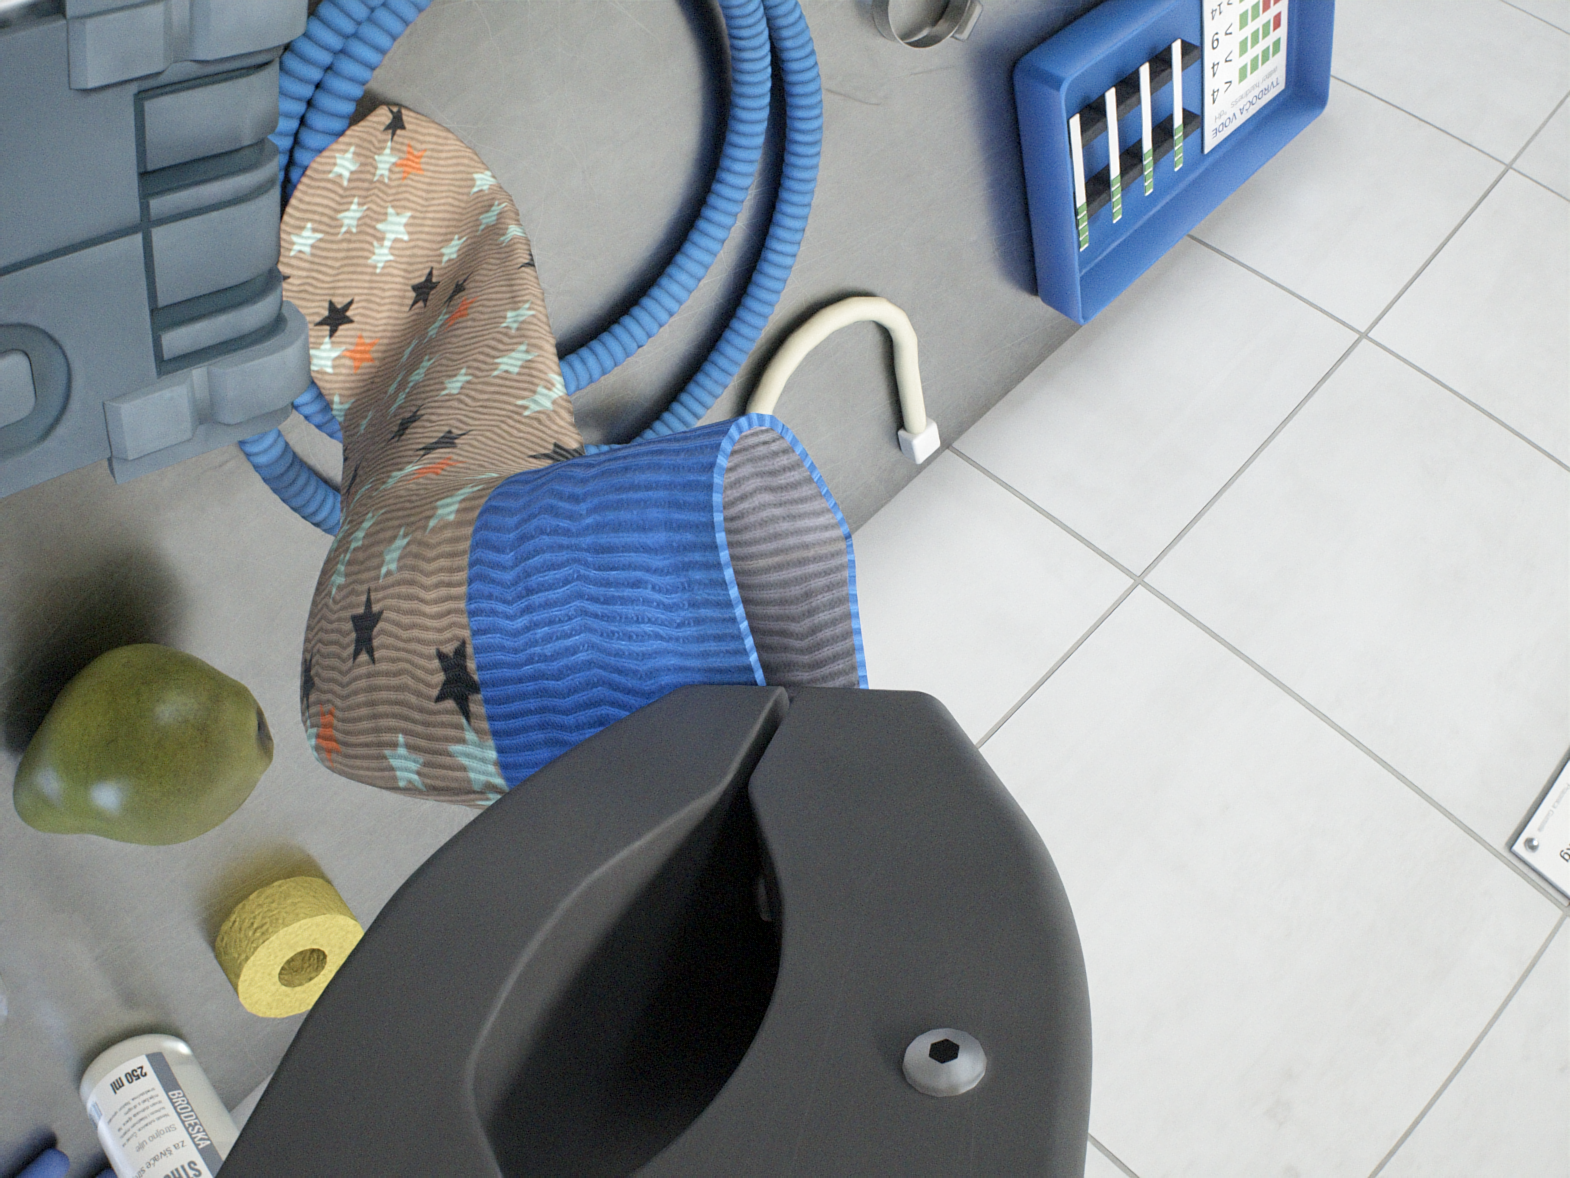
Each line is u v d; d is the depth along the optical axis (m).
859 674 0.163
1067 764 0.523
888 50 0.420
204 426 0.193
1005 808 0.115
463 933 0.101
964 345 0.572
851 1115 0.082
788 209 0.423
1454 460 0.555
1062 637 0.553
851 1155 0.079
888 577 0.587
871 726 0.133
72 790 0.299
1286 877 0.477
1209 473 0.580
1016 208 0.535
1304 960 0.458
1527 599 0.511
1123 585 0.560
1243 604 0.542
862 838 0.111
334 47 0.266
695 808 0.119
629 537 0.155
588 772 0.126
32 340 0.161
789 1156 0.079
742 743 0.131
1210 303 0.632
